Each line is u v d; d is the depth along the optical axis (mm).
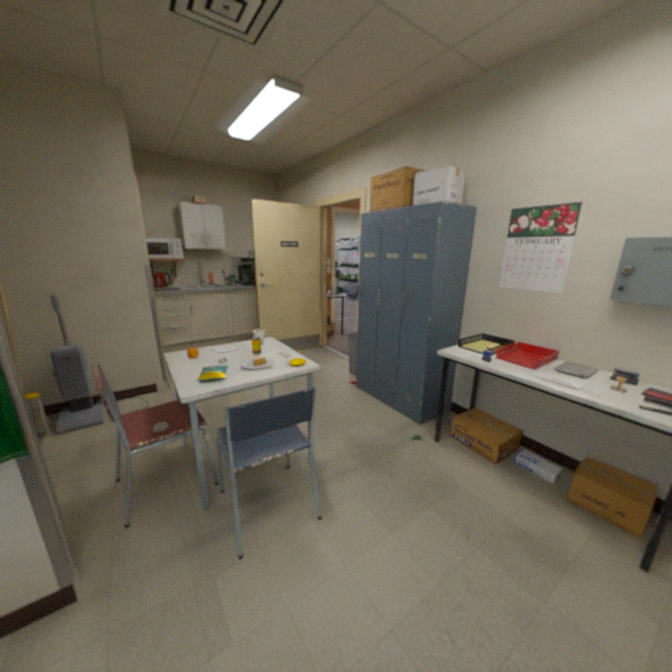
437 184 2226
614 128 1645
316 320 4522
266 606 1250
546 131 1899
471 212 2305
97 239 2566
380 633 1167
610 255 1736
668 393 1532
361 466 2075
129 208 2640
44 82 2193
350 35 1787
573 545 1532
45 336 2520
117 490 1839
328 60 2023
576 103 1760
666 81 1471
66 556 1213
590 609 1256
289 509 1721
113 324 2770
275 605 1254
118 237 2643
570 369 1795
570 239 1875
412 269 2380
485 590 1322
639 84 1545
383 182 2595
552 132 1874
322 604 1260
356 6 1575
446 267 2287
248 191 4842
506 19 1648
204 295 4295
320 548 1498
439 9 1587
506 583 1351
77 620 1194
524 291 2144
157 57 2018
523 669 1072
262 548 1493
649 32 1492
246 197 4846
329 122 2993
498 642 1145
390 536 1566
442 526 1628
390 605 1260
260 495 1817
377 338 2856
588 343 1882
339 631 1171
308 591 1307
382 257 2638
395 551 1488
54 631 1158
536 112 1928
